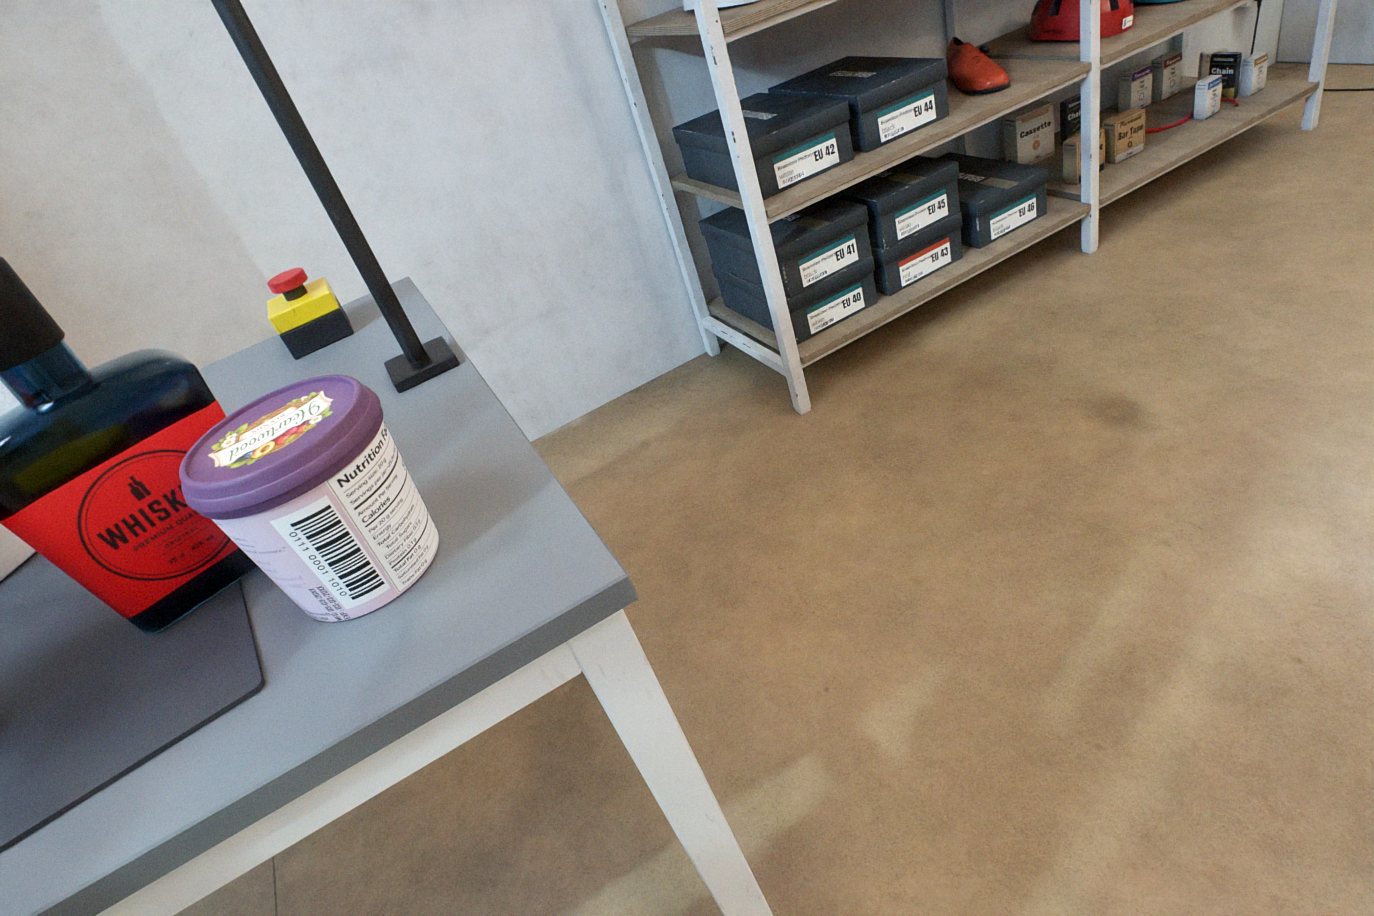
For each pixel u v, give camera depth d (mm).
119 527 465
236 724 417
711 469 1712
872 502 1493
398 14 1496
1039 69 1805
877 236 1757
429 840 1155
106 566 466
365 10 1468
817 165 1594
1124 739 1005
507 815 1156
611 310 1965
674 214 1893
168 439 471
